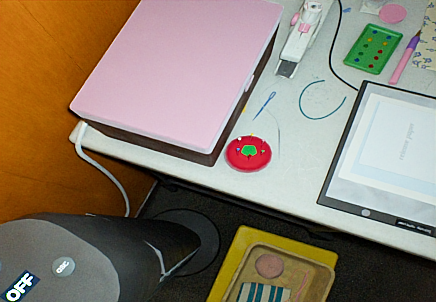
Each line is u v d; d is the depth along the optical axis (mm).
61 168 564
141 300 322
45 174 528
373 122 500
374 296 1105
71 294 268
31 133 452
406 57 530
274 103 521
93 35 478
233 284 808
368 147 488
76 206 684
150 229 536
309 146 499
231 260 918
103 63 405
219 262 1146
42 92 435
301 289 879
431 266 1130
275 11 424
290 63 528
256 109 519
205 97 389
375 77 532
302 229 1174
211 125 378
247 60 403
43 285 271
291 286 890
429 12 565
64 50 437
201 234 1146
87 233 298
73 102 390
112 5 486
